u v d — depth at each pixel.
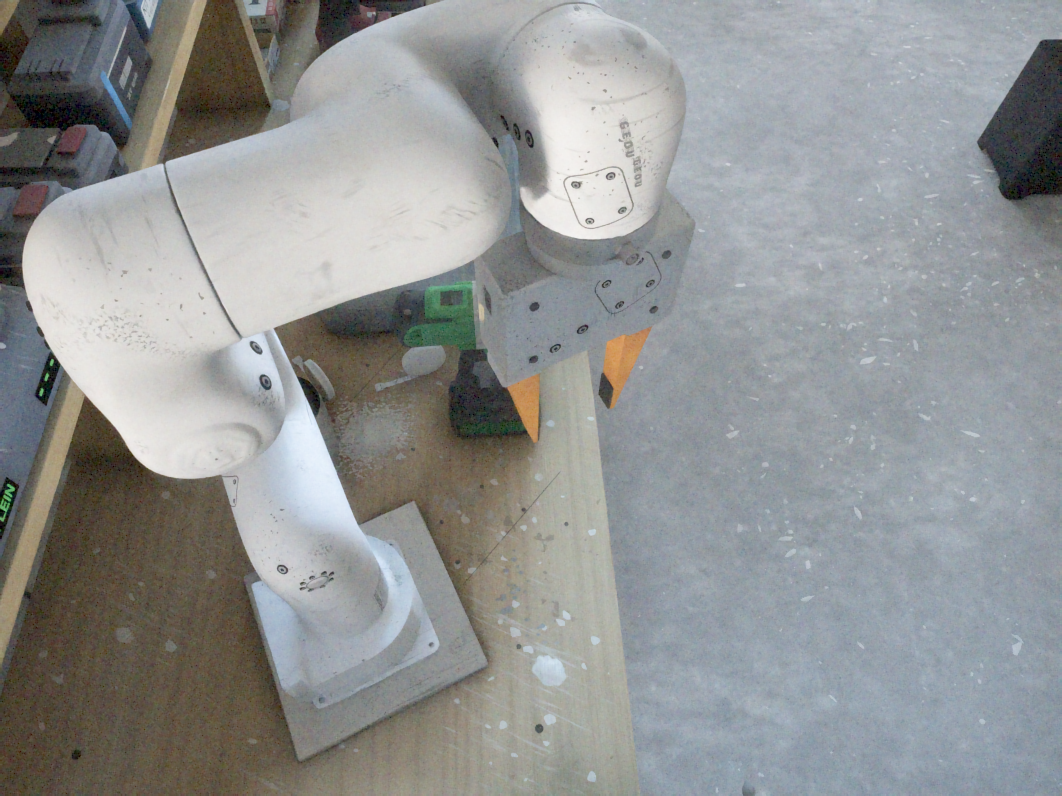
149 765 0.702
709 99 2.556
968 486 1.784
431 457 0.873
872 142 2.437
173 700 0.732
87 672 0.746
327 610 0.594
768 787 1.447
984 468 1.810
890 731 1.499
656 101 0.326
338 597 0.582
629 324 0.495
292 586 0.529
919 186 2.328
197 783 0.694
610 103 0.320
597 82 0.319
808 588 1.654
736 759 1.473
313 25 1.333
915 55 2.685
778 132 2.464
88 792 0.690
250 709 0.728
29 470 0.546
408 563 0.791
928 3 2.859
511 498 0.845
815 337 2.019
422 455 0.875
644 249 0.417
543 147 0.342
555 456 0.874
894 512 1.749
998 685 1.545
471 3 0.354
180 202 0.284
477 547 0.815
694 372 1.960
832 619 1.618
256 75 1.159
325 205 0.295
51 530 0.827
